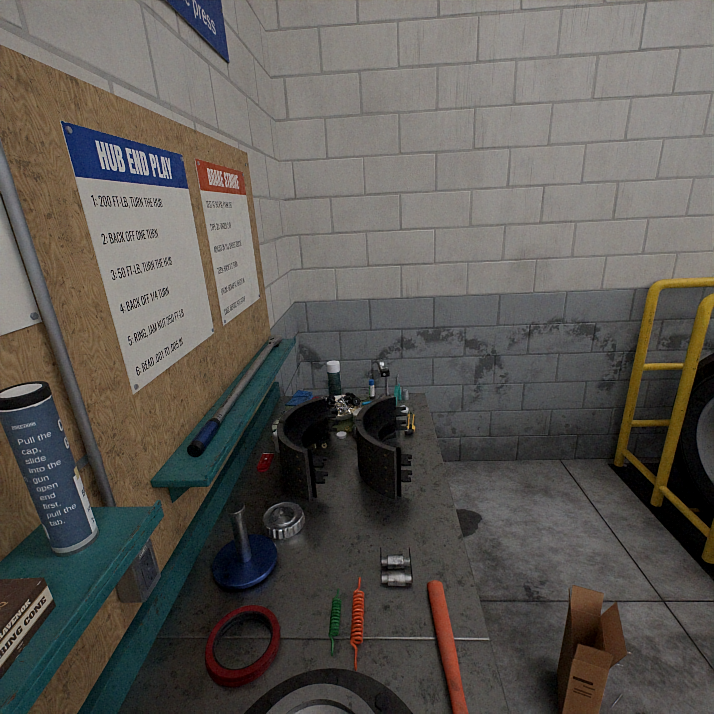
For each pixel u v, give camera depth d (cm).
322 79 212.7
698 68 204.2
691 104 209.7
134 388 83.1
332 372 185.8
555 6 198.0
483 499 251.9
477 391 271.0
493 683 75.6
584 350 257.9
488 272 243.5
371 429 141.5
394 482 122.4
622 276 241.1
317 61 209.9
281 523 112.6
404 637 84.6
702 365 223.0
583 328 253.0
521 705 147.9
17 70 58.4
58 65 69.0
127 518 59.7
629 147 217.6
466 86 211.1
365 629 86.6
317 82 213.2
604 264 239.3
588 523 229.1
